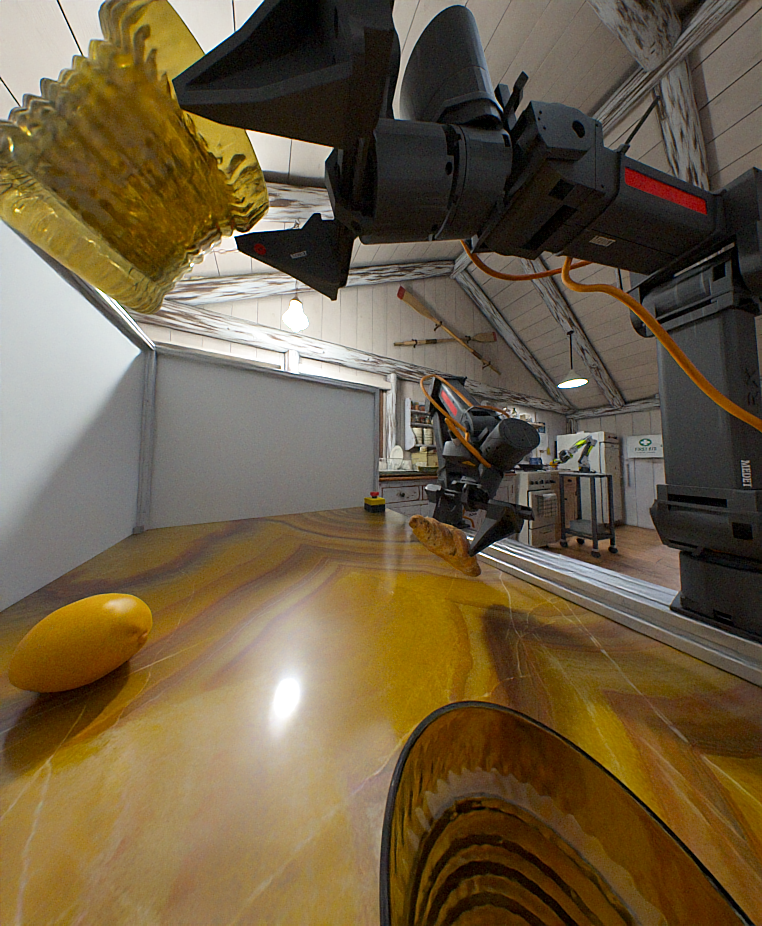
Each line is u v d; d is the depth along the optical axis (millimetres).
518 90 139
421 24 856
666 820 126
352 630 265
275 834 120
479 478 340
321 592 341
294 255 178
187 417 698
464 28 139
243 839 118
